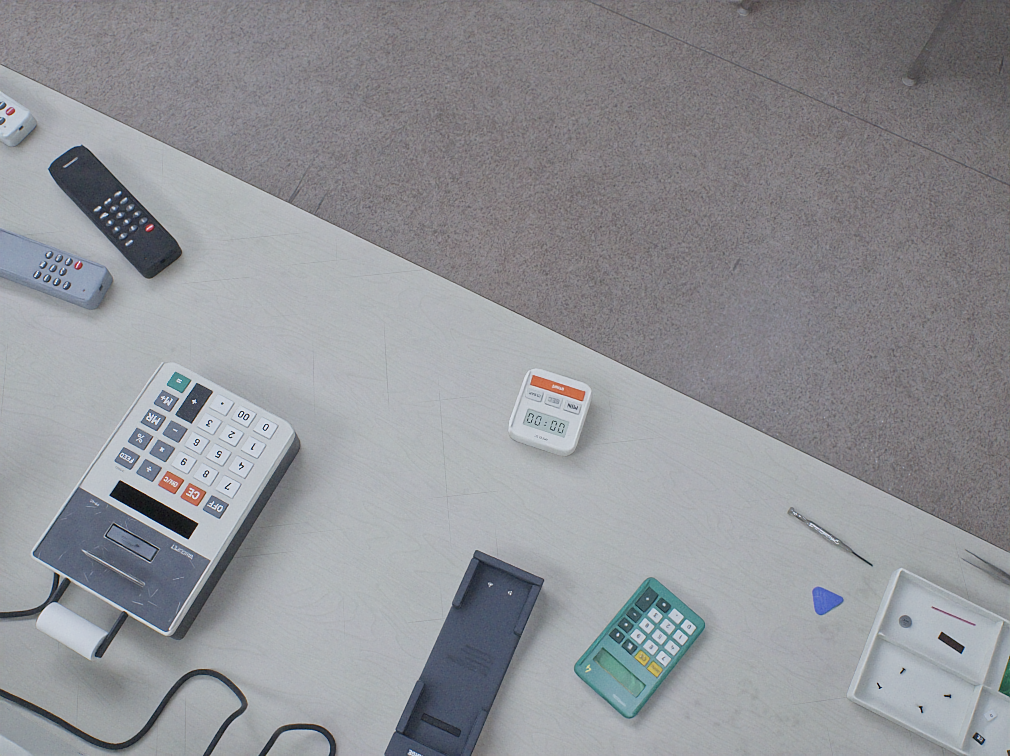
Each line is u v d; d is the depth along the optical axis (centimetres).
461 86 202.5
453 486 94.4
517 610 88.9
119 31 204.9
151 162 106.1
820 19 212.0
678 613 89.4
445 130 198.5
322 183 193.2
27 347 98.0
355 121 198.6
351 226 190.0
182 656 88.0
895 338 185.3
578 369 99.1
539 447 95.3
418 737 84.8
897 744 87.2
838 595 91.7
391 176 194.3
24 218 103.2
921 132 202.3
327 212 191.0
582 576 91.7
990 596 92.2
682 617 89.3
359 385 97.7
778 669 89.3
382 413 96.8
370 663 88.3
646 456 96.1
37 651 87.6
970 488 175.3
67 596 89.5
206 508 88.4
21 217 103.2
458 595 88.1
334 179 193.6
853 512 94.7
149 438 90.6
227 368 97.9
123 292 100.5
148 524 87.9
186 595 85.8
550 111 201.0
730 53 207.8
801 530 93.9
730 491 95.1
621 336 183.6
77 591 89.7
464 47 206.1
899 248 192.3
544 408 95.1
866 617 91.2
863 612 91.3
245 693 87.0
